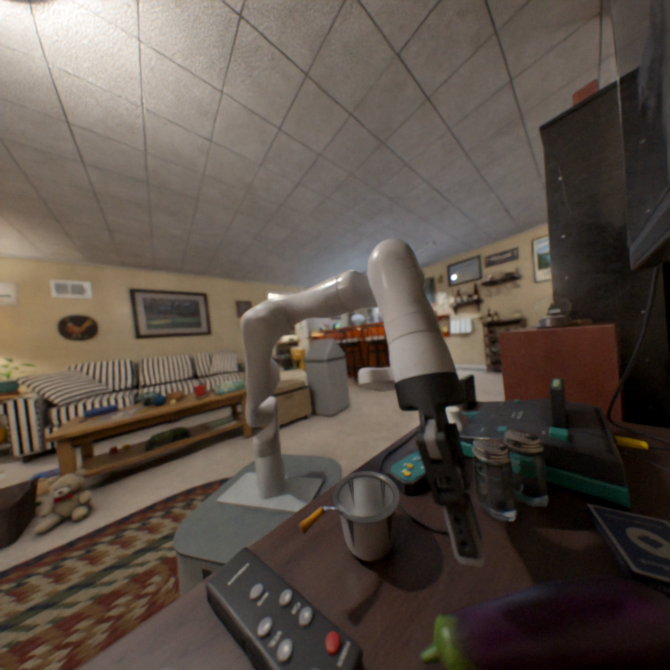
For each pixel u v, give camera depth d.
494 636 0.168
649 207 0.254
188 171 1.600
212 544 0.594
